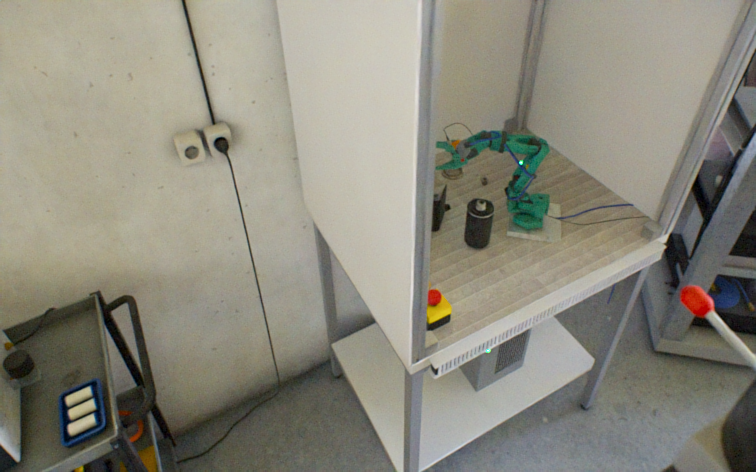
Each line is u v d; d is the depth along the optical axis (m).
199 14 1.292
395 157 0.951
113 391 1.271
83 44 1.211
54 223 1.401
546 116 1.854
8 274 1.418
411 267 1.046
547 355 2.030
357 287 1.464
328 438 2.069
